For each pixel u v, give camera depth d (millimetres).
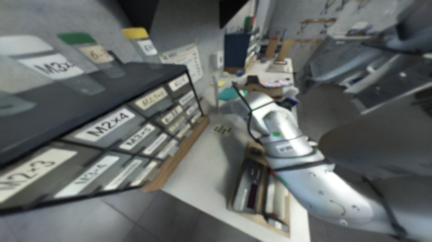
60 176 91
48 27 123
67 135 128
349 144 215
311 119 1405
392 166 168
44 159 74
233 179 229
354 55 172
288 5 1644
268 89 509
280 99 440
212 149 287
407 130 144
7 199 78
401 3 1321
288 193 197
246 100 142
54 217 790
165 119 157
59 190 106
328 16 1613
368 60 166
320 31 1778
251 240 658
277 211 176
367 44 141
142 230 715
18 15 107
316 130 1265
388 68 1409
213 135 322
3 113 87
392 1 1346
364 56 164
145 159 180
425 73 996
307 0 1547
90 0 141
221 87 559
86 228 737
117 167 133
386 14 1441
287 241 162
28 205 77
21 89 122
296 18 1736
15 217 803
